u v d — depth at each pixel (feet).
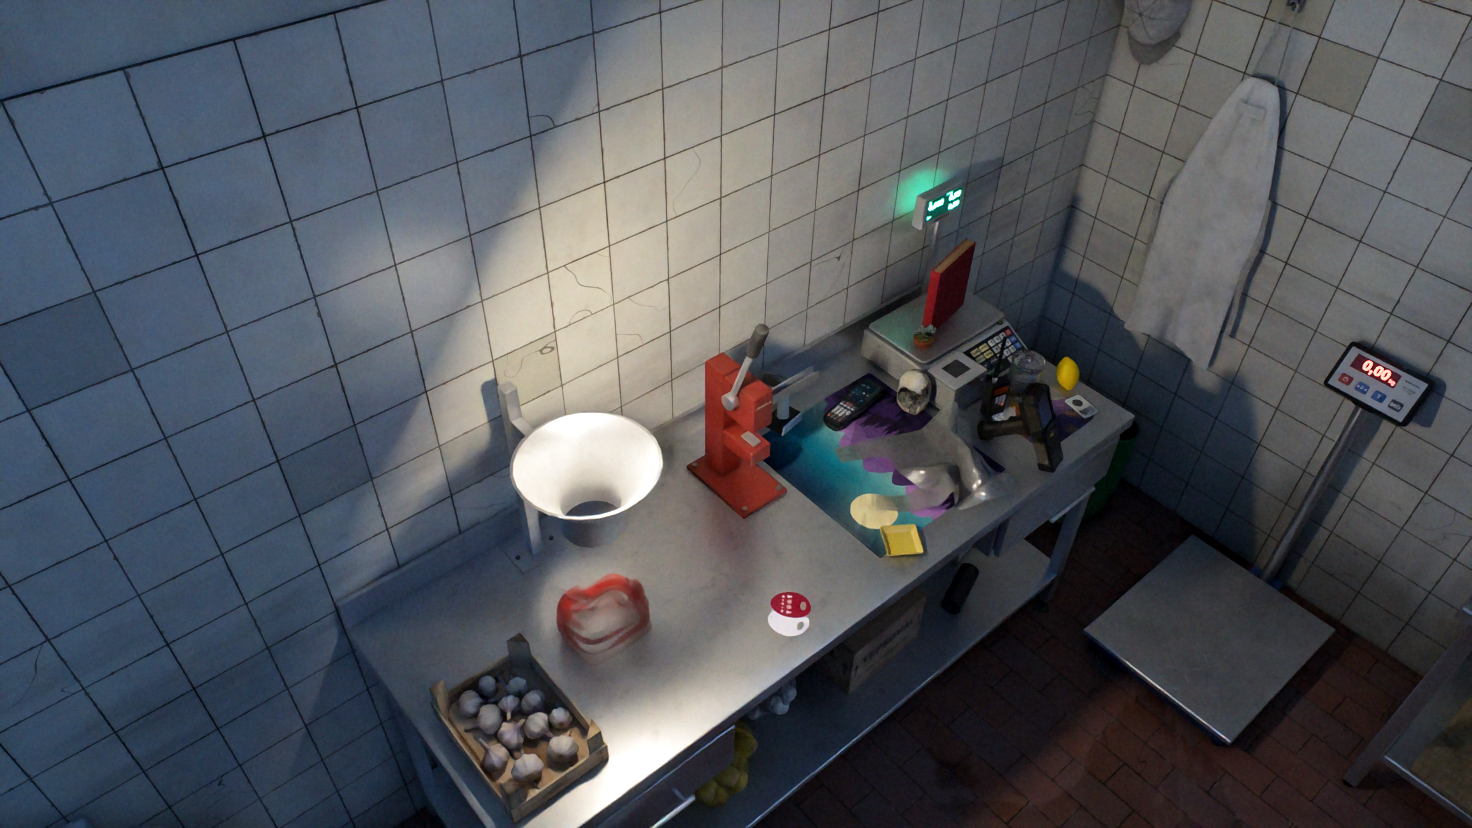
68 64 4.565
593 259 7.200
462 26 5.650
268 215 5.507
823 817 9.458
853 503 8.430
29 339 5.056
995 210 10.401
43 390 5.230
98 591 6.054
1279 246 9.808
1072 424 9.135
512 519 8.022
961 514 8.372
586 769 6.684
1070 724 10.181
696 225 7.691
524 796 6.389
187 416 5.826
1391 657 10.806
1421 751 9.311
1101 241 11.313
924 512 8.374
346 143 5.575
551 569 7.899
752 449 8.042
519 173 6.410
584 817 6.508
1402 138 8.602
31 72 4.492
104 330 5.269
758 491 8.458
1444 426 9.366
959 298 9.549
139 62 4.742
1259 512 11.282
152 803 7.236
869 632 9.345
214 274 5.487
